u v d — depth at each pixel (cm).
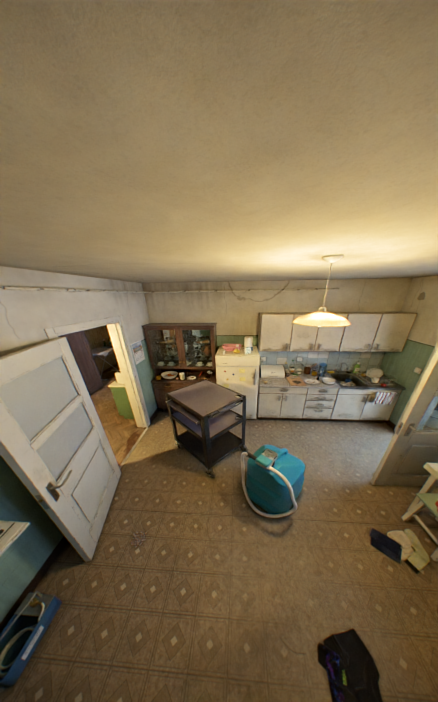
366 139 23.7
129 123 21.0
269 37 14.1
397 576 136.7
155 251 81.4
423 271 175.7
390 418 288.6
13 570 120.4
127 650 109.6
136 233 57.7
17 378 104.9
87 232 56.2
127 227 52.6
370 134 22.9
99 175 29.9
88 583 135.5
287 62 15.7
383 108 19.7
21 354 107.0
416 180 32.5
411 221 51.3
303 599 127.0
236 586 133.1
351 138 23.5
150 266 122.3
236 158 26.6
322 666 104.0
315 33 14.0
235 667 104.2
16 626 116.0
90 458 164.2
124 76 16.5
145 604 125.9
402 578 135.7
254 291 272.1
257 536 160.4
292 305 277.4
